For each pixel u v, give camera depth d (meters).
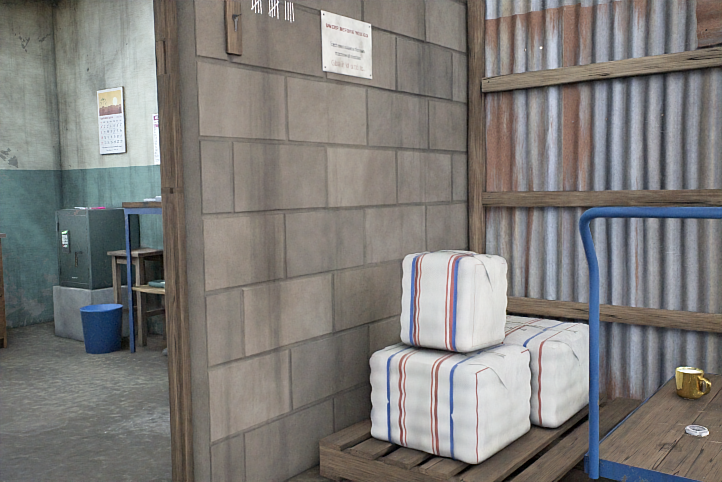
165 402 3.371
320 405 2.568
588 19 3.054
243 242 2.236
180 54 2.097
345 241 2.657
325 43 2.521
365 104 2.737
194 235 2.119
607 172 3.049
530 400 2.547
